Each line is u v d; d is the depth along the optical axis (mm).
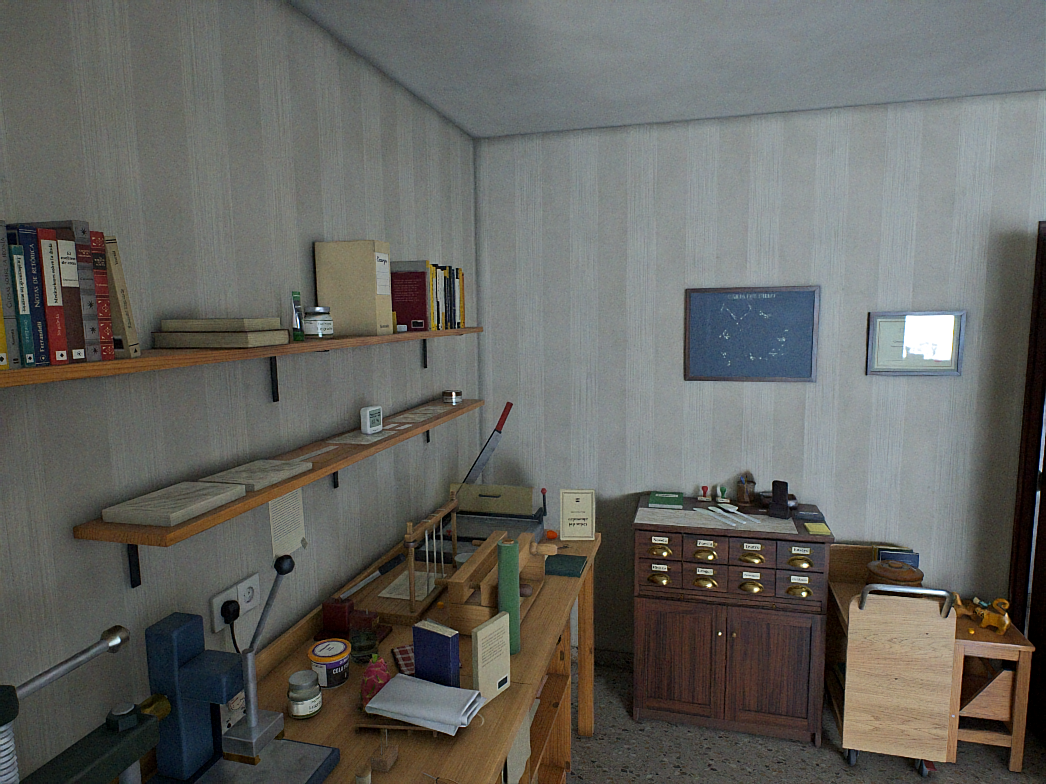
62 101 1164
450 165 2932
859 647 2495
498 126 3011
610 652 3367
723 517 2847
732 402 3069
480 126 3007
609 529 3299
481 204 3255
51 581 1162
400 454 2503
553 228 3179
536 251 3215
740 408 3063
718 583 2759
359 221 2171
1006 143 2666
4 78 1067
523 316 3273
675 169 3003
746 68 2321
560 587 2208
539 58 2200
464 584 1866
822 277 2903
